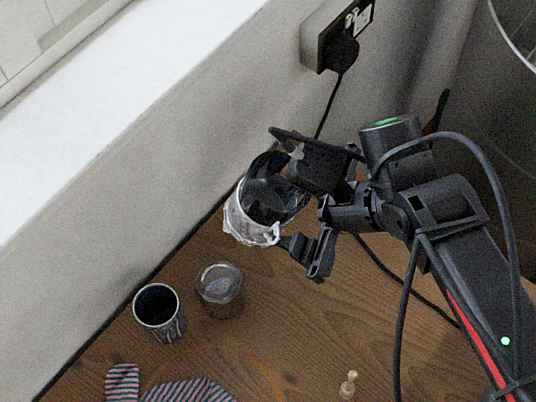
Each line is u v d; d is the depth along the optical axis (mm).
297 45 960
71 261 773
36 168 647
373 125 640
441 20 1534
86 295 850
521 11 1349
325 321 933
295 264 976
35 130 670
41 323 792
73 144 662
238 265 973
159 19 749
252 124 985
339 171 652
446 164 1346
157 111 700
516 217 1219
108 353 903
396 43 1346
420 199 564
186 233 1007
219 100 858
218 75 819
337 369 899
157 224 909
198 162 908
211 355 905
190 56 722
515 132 1058
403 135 615
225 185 1028
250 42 839
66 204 701
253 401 875
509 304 507
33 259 705
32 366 832
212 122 876
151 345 910
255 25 771
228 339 917
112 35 736
